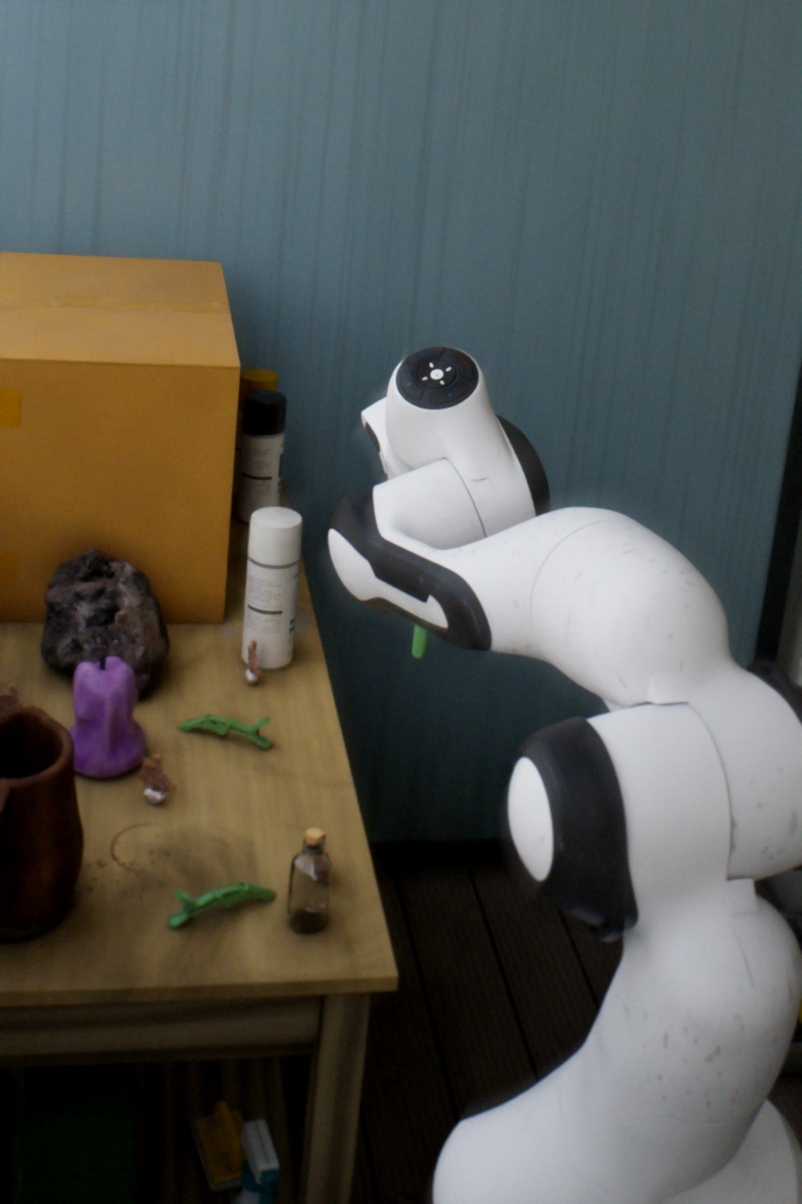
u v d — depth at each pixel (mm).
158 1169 1805
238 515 2297
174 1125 1876
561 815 826
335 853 1536
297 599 2069
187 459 1925
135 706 1653
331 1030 1389
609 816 823
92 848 1501
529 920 2705
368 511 1200
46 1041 1344
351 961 1379
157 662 1791
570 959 2610
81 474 1902
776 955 824
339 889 1480
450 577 1055
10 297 2088
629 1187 878
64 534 1913
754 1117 863
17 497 1891
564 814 825
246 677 1842
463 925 2675
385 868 2814
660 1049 824
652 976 829
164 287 2211
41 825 1339
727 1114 834
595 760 841
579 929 2692
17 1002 1297
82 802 1573
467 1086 2298
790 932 846
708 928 829
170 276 2269
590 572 947
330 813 1602
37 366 1863
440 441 1237
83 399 1883
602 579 935
